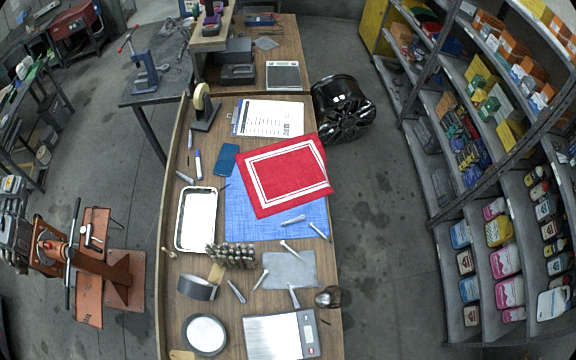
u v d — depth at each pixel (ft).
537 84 2.551
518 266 3.356
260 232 2.981
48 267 2.714
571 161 2.271
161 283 2.513
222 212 3.069
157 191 6.289
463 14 4.298
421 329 4.992
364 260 5.820
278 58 4.488
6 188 2.311
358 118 6.558
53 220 5.503
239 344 2.365
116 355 4.139
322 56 9.272
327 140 7.008
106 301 4.704
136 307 4.819
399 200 6.611
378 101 8.306
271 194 3.208
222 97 3.937
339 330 2.498
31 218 5.372
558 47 1.711
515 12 3.187
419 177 6.998
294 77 4.089
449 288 5.115
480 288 3.888
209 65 4.321
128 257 5.331
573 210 1.892
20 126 4.411
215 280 2.684
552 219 2.772
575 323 1.596
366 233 6.140
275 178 3.313
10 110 3.911
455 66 5.022
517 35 3.446
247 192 3.200
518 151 3.145
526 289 2.613
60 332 3.986
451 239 5.726
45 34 6.941
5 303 3.614
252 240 2.930
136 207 6.029
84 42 8.658
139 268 5.279
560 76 2.497
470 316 4.463
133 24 10.618
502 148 3.892
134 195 6.178
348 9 10.584
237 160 3.387
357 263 5.780
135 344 4.398
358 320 5.139
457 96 6.451
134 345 4.380
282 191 3.236
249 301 2.608
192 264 2.745
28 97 8.086
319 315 2.576
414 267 5.761
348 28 10.637
